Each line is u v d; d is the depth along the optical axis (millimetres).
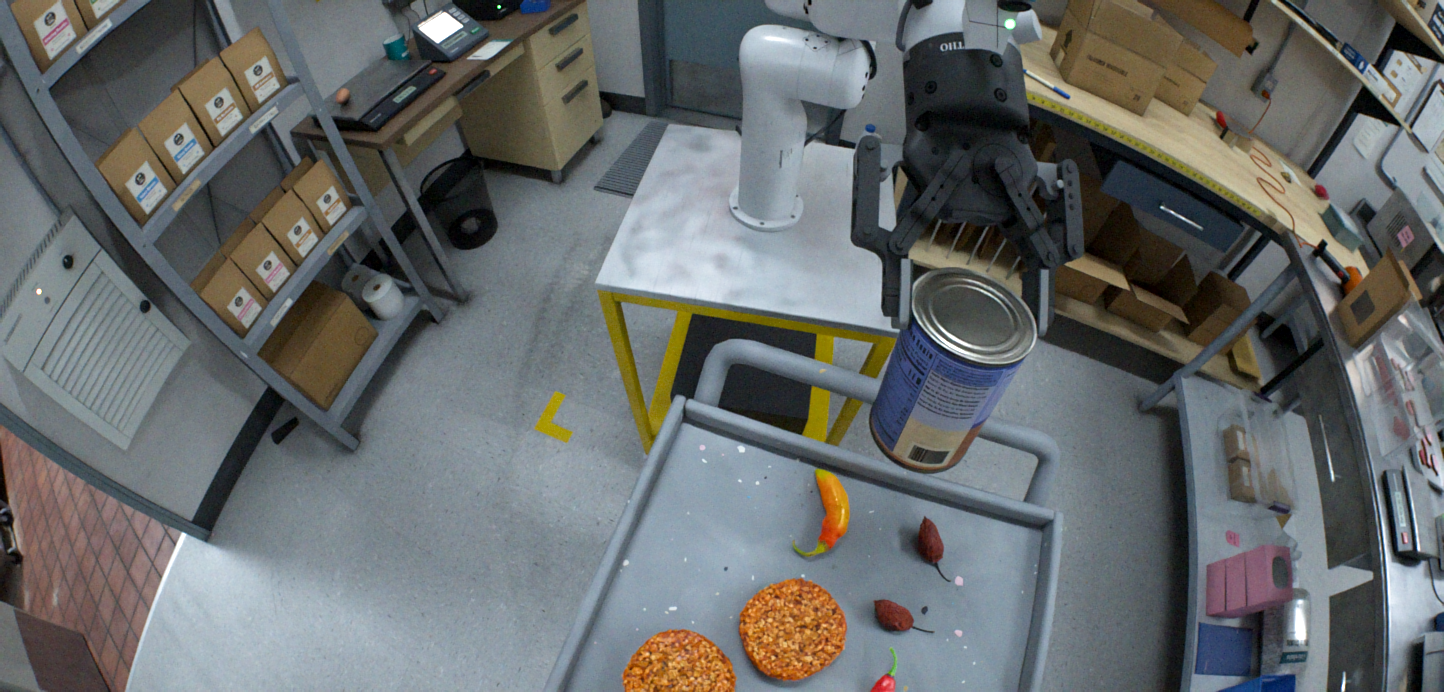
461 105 1818
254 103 752
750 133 682
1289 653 634
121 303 639
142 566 947
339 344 1263
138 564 944
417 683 987
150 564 963
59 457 511
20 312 335
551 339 1616
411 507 1268
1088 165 1719
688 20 1994
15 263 345
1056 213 255
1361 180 938
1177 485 1327
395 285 1448
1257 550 755
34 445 424
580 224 1921
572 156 2020
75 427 579
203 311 742
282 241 966
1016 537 475
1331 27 677
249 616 981
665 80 2287
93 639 678
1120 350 1657
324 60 1184
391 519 1240
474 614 1119
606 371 1556
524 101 1711
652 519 488
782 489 510
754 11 1870
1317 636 862
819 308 717
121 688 631
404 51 1302
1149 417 1486
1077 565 1206
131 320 677
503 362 1560
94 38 287
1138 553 1206
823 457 511
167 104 541
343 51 1241
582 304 1699
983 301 266
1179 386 1282
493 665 1048
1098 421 1481
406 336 1603
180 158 610
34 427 431
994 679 390
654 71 2171
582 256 1824
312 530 1183
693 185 861
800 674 381
